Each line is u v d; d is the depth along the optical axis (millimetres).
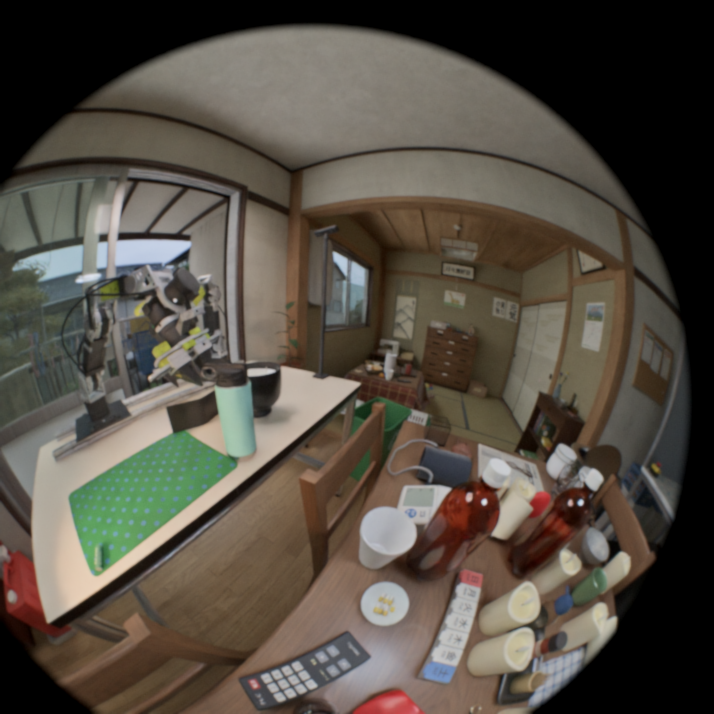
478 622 146
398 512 305
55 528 162
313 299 1758
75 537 176
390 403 1435
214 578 718
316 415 675
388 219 1896
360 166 829
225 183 771
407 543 265
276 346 1665
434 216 1511
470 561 266
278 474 1444
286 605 645
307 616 217
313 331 2060
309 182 1055
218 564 793
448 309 3027
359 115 385
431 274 2932
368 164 796
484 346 2872
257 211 1038
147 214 1127
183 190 926
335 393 845
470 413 2376
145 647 70
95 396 471
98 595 118
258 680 102
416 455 594
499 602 139
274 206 1111
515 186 375
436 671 88
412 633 170
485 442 1762
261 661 139
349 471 472
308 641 177
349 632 179
